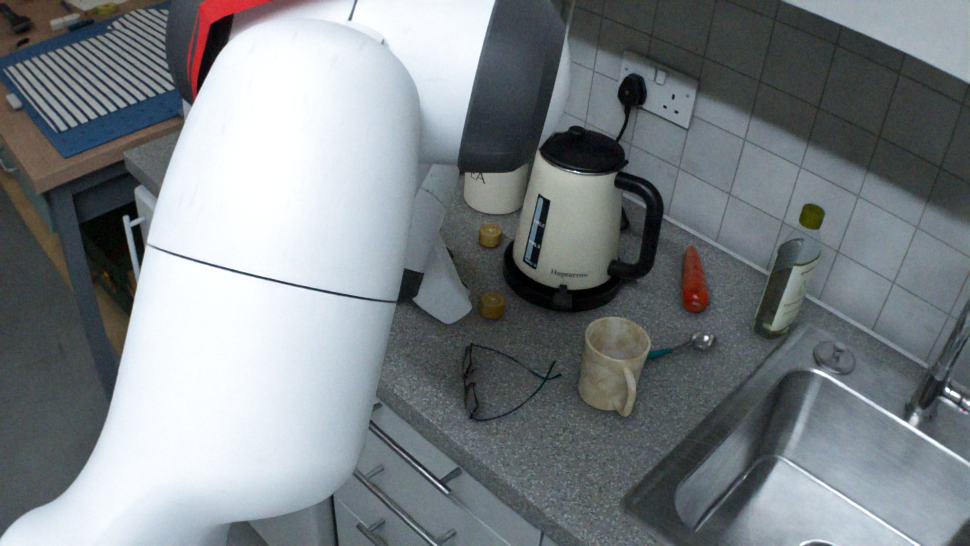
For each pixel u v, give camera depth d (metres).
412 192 0.332
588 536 0.854
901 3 0.661
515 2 0.381
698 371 1.079
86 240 2.059
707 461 0.963
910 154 1.020
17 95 1.598
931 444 0.997
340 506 1.425
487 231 1.257
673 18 1.207
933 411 1.021
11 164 1.625
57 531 0.303
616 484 0.915
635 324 1.003
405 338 1.083
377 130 0.304
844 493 1.125
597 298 1.154
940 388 0.992
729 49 1.161
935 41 0.652
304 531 1.502
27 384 2.089
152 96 1.608
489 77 0.372
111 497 0.288
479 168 0.413
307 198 0.288
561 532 0.869
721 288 1.234
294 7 0.360
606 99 1.367
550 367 1.063
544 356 1.079
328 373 0.299
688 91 1.234
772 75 1.128
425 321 1.114
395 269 0.324
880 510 1.087
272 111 0.287
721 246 1.319
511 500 0.914
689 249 1.263
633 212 1.385
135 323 0.300
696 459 0.950
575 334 1.119
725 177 1.261
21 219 2.723
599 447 0.959
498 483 0.919
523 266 1.162
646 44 1.263
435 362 1.051
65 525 0.301
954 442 0.993
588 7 1.311
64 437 1.961
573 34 1.358
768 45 1.112
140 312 0.298
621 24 1.280
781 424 1.152
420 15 0.368
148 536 0.291
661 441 0.973
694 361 1.095
